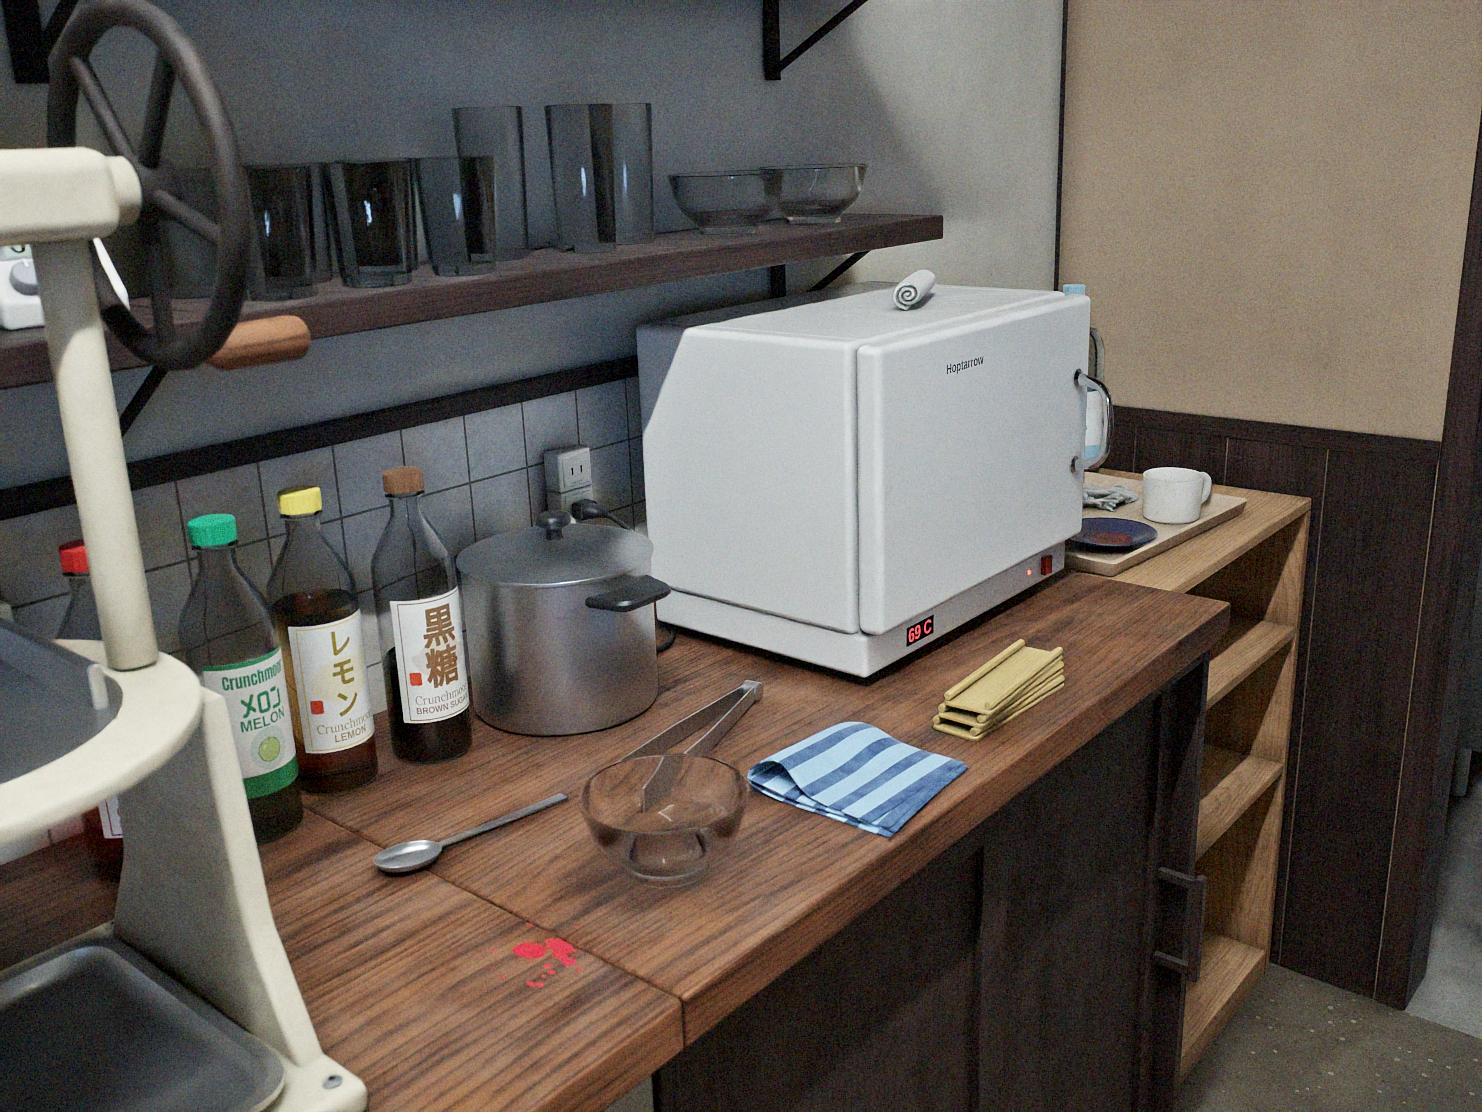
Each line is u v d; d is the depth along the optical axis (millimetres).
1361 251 1931
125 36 1048
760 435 1332
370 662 1308
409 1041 845
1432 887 2175
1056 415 1499
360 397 1263
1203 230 2068
